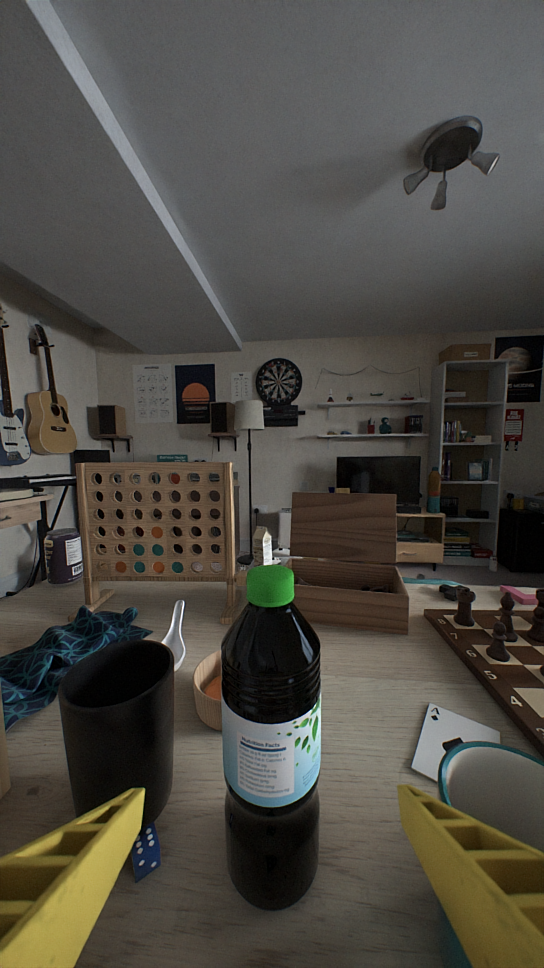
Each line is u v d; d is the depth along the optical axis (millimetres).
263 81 945
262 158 1192
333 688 372
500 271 1950
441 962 171
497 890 54
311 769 187
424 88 967
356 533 631
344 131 1094
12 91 888
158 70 916
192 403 3250
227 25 821
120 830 77
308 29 830
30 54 806
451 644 443
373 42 858
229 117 1046
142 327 2540
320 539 646
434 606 568
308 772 185
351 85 957
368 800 252
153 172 1247
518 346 2886
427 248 1725
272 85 956
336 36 845
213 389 3214
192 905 194
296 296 2240
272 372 3106
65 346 2903
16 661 422
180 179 1280
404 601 474
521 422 2907
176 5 784
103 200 1270
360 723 323
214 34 839
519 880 61
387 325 2763
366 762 282
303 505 665
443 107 1021
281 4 784
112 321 2421
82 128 990
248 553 3263
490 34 843
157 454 3350
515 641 438
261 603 184
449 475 2855
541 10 798
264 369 3111
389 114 1040
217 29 829
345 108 1021
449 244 1693
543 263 1871
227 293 2191
